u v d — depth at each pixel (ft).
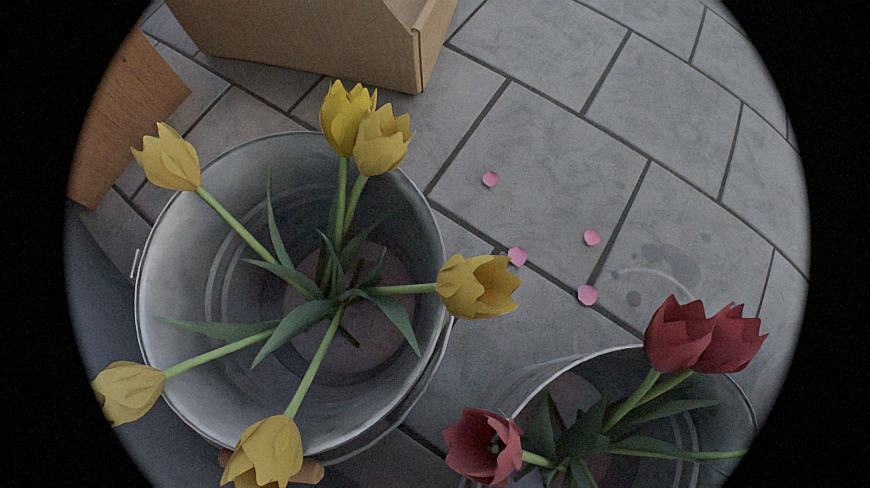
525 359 1.556
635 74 2.051
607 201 1.791
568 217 1.761
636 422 0.889
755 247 1.727
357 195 0.980
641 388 0.825
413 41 1.538
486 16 2.159
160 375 0.727
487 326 1.596
